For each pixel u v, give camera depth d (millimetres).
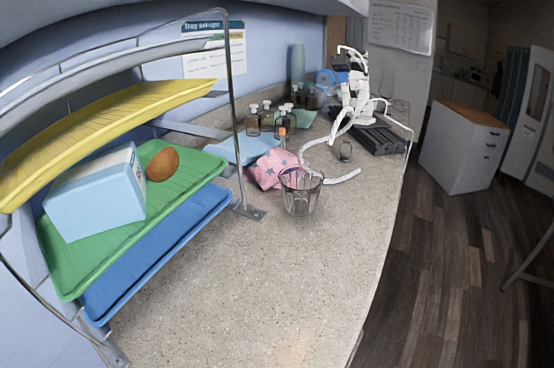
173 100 256
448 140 1842
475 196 1885
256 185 543
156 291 318
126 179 257
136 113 211
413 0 1640
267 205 487
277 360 244
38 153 206
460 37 3268
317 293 325
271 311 303
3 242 212
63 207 223
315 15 1141
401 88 2337
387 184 539
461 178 1805
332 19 2044
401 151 663
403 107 1072
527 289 936
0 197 107
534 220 1487
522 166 1823
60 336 343
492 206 1743
